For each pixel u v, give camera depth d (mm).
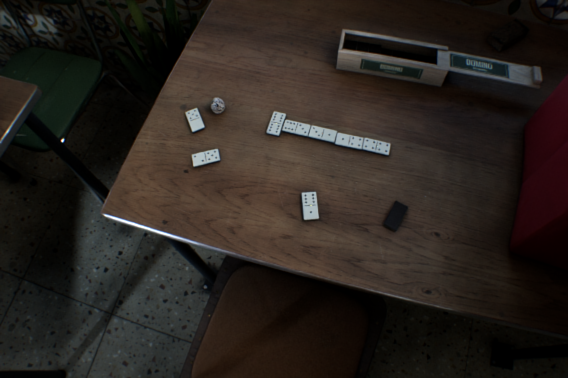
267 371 806
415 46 760
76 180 1535
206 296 1332
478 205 656
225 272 915
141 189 684
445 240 632
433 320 1276
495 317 575
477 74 721
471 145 707
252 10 869
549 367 1191
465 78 774
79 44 1513
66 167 1562
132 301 1326
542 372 1185
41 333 1277
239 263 924
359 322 849
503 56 800
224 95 766
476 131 720
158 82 1114
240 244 638
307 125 722
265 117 742
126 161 709
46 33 1499
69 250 1408
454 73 780
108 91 1725
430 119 733
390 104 749
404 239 635
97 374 1220
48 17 1400
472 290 595
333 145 712
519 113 736
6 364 1232
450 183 675
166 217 661
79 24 1395
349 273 614
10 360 1238
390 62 738
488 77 718
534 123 666
